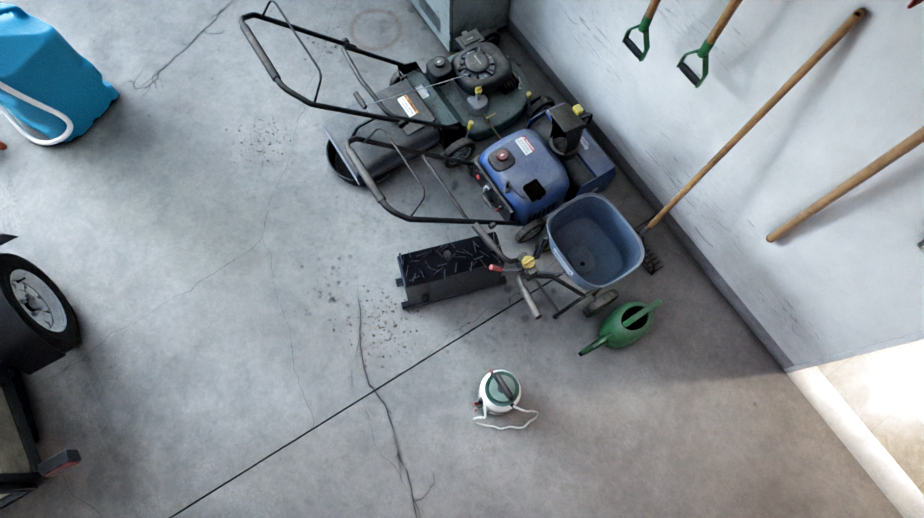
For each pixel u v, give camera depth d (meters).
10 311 2.194
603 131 3.064
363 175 1.915
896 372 2.764
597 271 2.545
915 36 1.487
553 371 2.713
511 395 2.239
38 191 2.953
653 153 2.769
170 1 3.411
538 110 3.059
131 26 3.338
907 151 1.572
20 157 3.018
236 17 3.385
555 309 2.820
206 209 2.948
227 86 3.214
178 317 2.746
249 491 2.488
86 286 2.785
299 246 2.893
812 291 2.304
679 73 2.325
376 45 3.346
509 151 2.715
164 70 3.238
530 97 2.957
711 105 2.260
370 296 2.813
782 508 2.533
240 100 3.184
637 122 2.752
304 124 3.143
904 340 2.025
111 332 2.711
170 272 2.823
